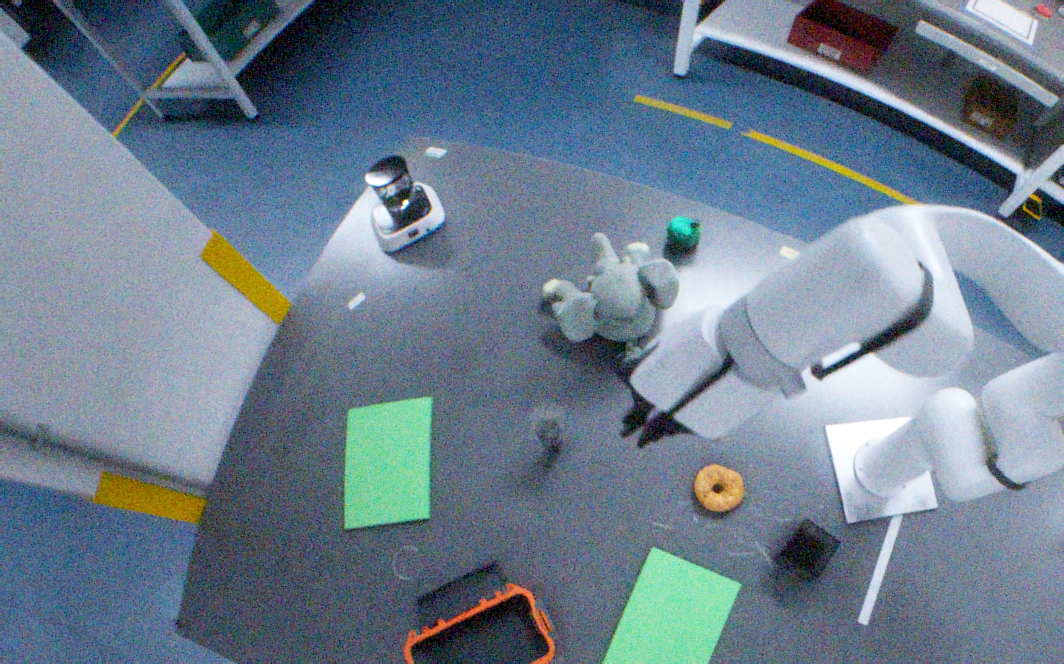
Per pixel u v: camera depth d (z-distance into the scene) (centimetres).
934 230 35.1
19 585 80.3
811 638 102.1
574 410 87.8
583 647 89.9
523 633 86.1
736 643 98.0
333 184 123.9
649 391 41.9
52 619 90.0
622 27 153.1
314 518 73.5
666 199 90.0
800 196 183.4
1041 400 65.7
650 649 92.5
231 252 48.4
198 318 48.7
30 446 24.6
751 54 172.7
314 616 74.2
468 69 134.4
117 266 27.8
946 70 182.4
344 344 72.8
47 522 86.5
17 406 20.8
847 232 28.1
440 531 81.5
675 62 154.4
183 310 44.5
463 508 82.6
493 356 82.5
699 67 166.4
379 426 75.9
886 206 194.6
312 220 123.5
